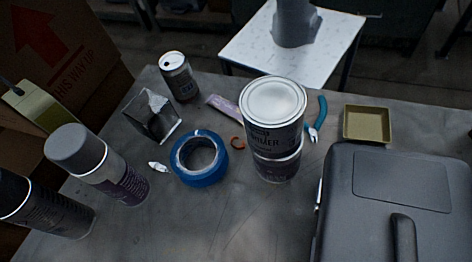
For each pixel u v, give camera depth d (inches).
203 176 18.72
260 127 12.98
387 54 69.68
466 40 67.94
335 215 13.23
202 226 18.32
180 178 19.58
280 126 12.68
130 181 17.78
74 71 24.03
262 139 14.00
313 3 63.39
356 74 67.72
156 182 20.77
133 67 83.77
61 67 22.82
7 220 14.41
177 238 18.15
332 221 13.10
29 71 20.44
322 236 13.05
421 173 13.59
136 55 86.89
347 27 38.01
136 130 23.99
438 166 13.64
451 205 12.56
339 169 14.48
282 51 37.48
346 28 37.93
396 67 66.86
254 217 18.08
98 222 19.73
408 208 12.86
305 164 19.58
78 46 23.93
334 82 67.46
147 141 23.11
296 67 35.37
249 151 20.93
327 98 22.50
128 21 98.95
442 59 65.66
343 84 49.48
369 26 63.50
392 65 67.42
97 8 93.81
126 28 96.59
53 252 19.04
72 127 14.24
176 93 23.11
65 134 14.04
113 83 29.31
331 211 13.39
